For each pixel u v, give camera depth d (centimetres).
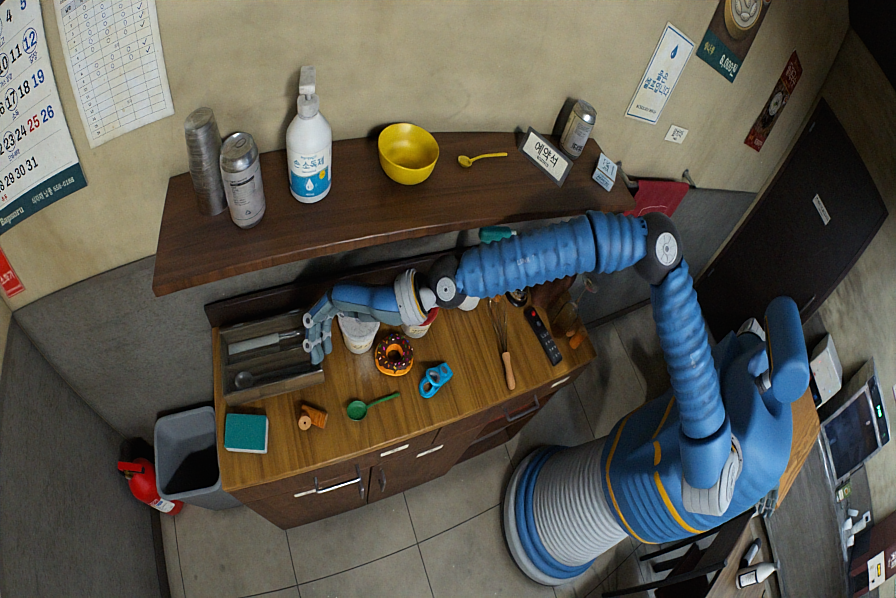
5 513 24.2
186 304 78.7
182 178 54.8
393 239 61.4
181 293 75.4
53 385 59.8
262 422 75.5
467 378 97.8
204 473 134.1
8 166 24.6
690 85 92.2
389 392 90.7
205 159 45.6
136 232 57.3
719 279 260.7
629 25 69.6
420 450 103.8
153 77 40.0
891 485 69.7
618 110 91.8
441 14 57.1
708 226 201.8
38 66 21.4
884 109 64.3
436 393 93.7
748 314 233.3
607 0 63.1
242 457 73.2
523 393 103.7
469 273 61.9
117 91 36.9
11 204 28.9
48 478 48.1
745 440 55.3
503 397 97.7
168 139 49.4
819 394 149.1
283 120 59.9
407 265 102.2
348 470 91.0
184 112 48.0
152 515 112.0
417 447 99.6
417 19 56.3
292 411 81.8
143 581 87.5
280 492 85.0
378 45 57.4
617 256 55.8
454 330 103.9
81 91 31.5
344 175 63.9
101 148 41.0
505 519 157.6
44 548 36.9
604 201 81.9
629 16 67.6
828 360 135.0
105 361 74.5
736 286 243.3
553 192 77.2
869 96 76.8
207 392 110.4
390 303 64.8
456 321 105.5
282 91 55.7
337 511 133.9
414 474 129.8
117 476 91.6
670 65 82.9
